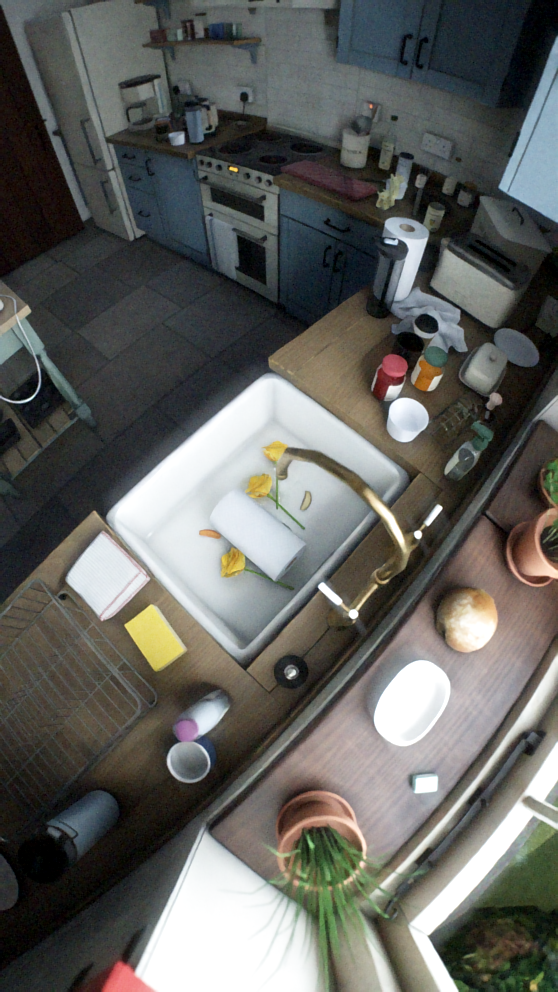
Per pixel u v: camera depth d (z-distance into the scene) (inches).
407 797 18.54
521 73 26.71
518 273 33.19
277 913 14.55
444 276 38.23
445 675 21.03
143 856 20.61
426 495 32.27
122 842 22.55
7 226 87.88
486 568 23.25
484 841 14.89
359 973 10.65
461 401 32.53
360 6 27.08
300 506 42.08
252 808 18.52
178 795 24.14
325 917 15.84
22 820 22.56
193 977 7.83
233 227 69.76
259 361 82.79
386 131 51.20
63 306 92.26
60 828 16.64
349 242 56.54
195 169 63.80
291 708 26.54
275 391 40.14
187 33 46.71
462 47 25.86
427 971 9.72
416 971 10.07
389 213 48.81
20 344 50.47
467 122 40.94
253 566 39.84
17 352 77.77
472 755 19.23
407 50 29.86
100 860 21.85
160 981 6.97
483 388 35.24
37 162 77.42
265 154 58.08
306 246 64.07
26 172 77.84
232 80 57.46
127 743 25.44
